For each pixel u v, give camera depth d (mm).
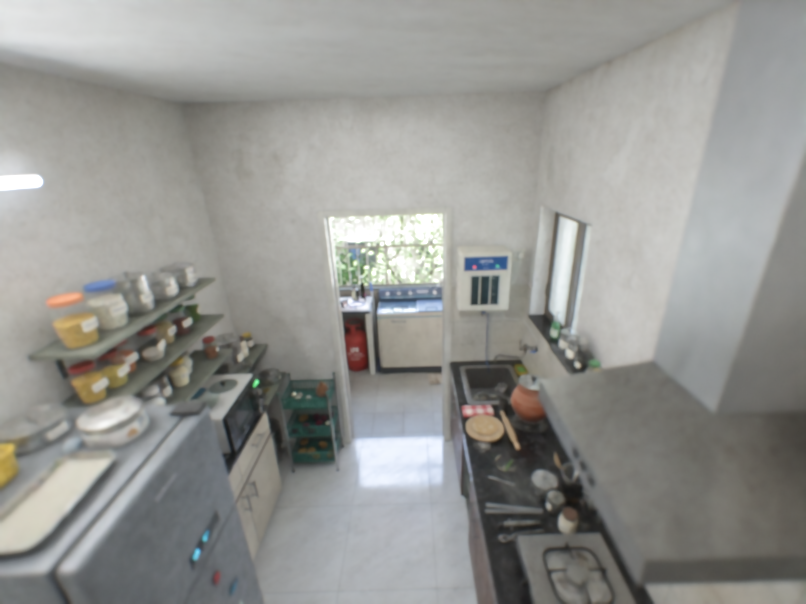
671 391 902
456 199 2620
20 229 1376
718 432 782
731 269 745
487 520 1755
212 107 2395
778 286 688
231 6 920
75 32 1062
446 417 3317
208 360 2301
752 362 749
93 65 1418
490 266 2560
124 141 1894
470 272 2579
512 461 2085
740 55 710
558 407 1105
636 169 1452
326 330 3000
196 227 2506
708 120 1097
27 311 1392
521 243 2741
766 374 760
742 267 720
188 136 2447
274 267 2800
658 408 893
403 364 4444
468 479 2607
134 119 1968
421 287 4569
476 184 2583
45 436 1184
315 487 2988
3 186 1292
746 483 742
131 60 1368
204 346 2557
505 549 1625
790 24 616
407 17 1033
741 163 715
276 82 1845
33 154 1432
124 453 1151
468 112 2414
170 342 1977
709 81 1089
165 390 1889
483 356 3092
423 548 2498
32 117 1433
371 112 2411
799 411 795
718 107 764
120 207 1854
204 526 1317
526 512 1786
